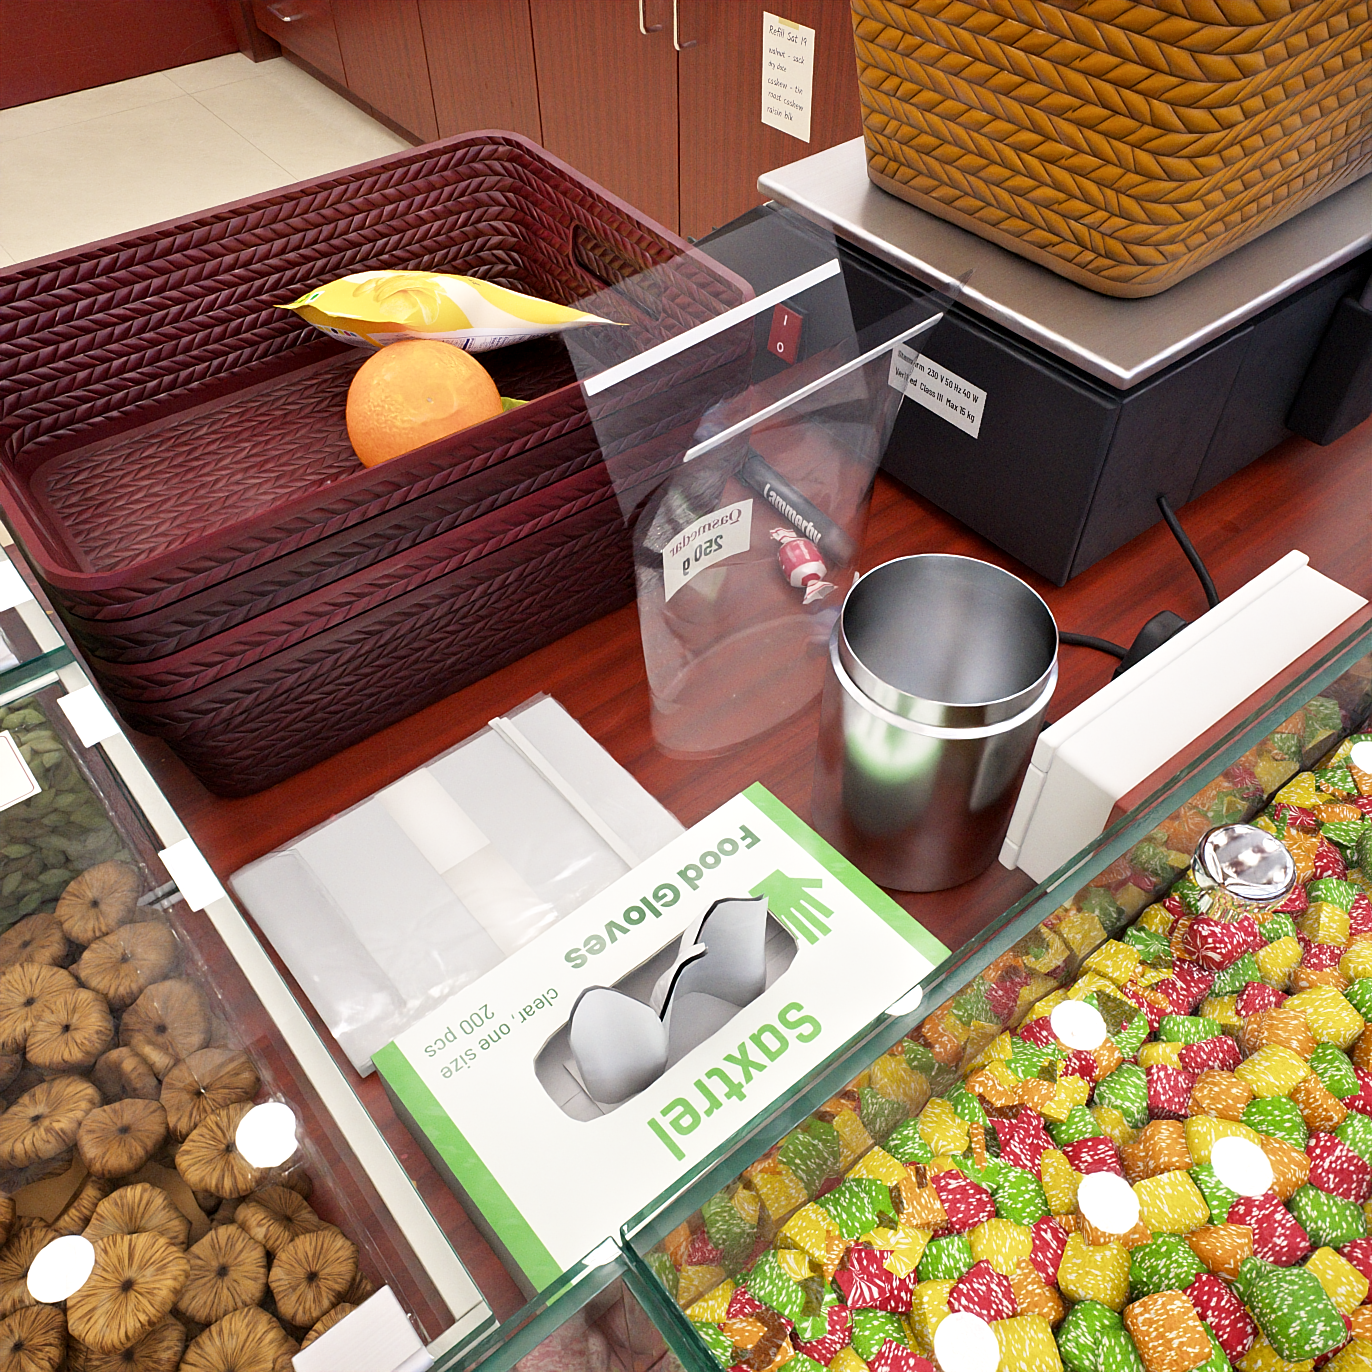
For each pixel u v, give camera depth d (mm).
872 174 690
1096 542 675
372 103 2814
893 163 671
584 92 2131
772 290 524
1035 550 679
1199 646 493
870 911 496
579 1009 427
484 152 723
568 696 644
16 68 2942
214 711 524
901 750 488
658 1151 430
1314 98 572
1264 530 735
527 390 709
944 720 473
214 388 696
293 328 706
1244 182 585
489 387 608
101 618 471
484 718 634
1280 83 536
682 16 1840
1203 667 485
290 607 515
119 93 3050
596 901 500
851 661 488
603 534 612
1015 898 559
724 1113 439
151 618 477
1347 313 688
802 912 496
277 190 668
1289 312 657
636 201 2161
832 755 530
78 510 634
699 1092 444
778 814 530
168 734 523
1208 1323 359
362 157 2818
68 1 2931
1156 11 503
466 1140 433
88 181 2729
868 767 508
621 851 558
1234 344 636
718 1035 460
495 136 718
